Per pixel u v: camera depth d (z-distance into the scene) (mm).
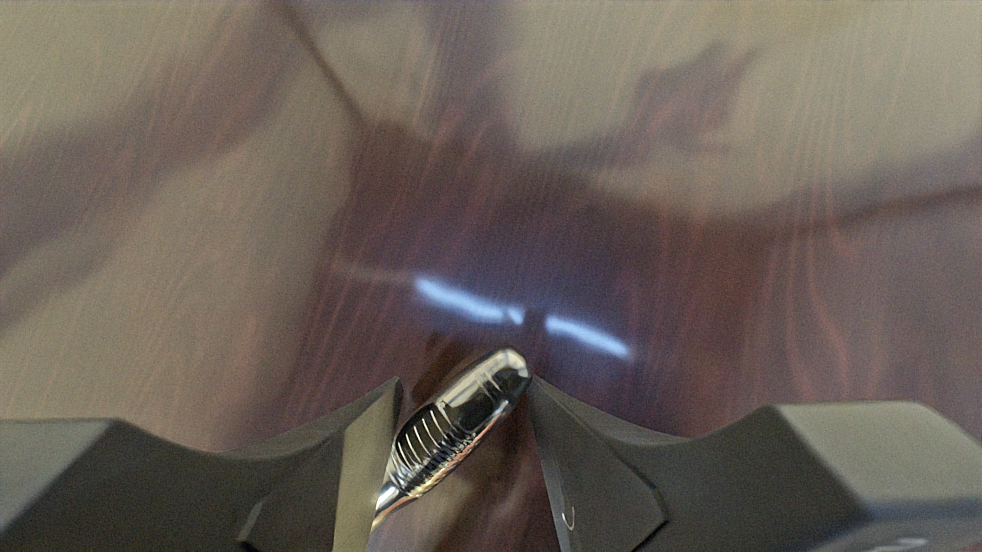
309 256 154
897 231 156
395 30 165
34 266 153
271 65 163
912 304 153
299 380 149
